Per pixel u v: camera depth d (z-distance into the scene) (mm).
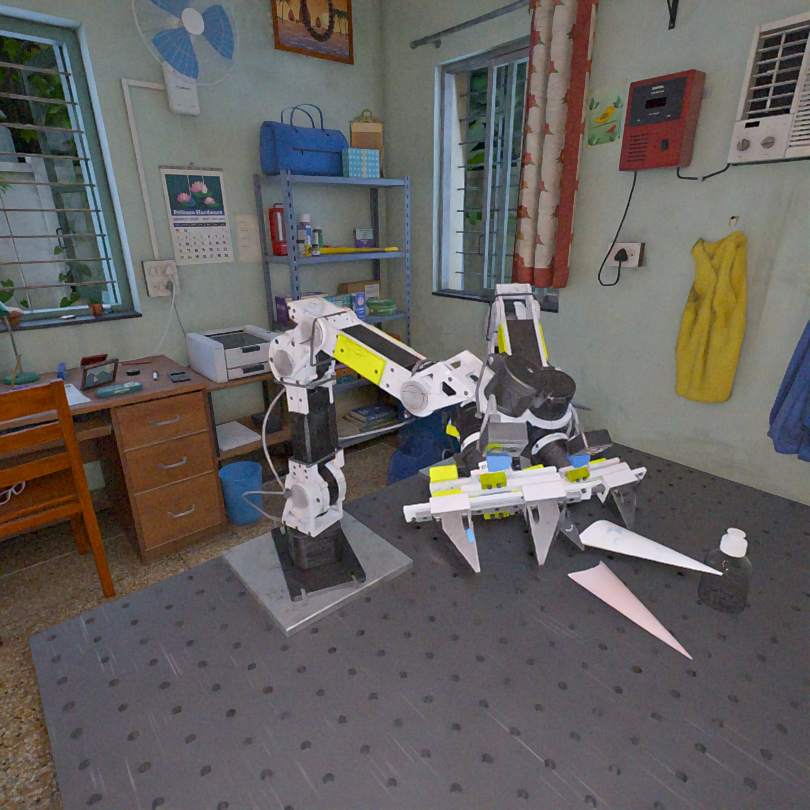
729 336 1956
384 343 723
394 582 899
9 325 2179
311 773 598
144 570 2224
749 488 1191
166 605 856
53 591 2114
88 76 2297
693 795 575
